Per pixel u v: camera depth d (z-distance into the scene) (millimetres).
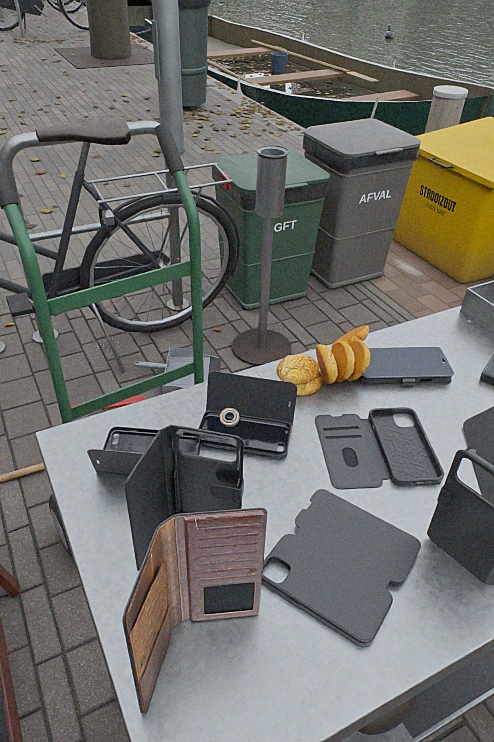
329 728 582
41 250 2038
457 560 731
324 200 2705
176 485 725
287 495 806
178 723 582
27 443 2038
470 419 916
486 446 861
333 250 2770
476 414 948
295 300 2827
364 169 2534
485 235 2819
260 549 587
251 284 2646
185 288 2886
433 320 1161
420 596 695
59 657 1474
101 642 642
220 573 604
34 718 1365
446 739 1356
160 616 570
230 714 589
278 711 593
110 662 626
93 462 804
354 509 776
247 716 588
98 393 2253
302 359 973
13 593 1581
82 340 2522
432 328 1139
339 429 910
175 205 2161
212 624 660
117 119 1867
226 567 599
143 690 557
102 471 825
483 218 2750
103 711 1380
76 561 718
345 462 856
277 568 718
